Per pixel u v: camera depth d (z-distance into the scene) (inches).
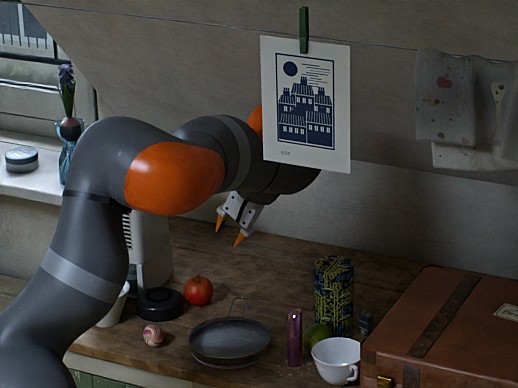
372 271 112.94
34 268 134.94
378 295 109.12
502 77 75.73
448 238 112.60
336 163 82.62
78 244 82.77
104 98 118.67
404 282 111.01
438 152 79.84
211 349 101.98
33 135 131.39
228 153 88.00
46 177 121.88
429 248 113.79
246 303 106.30
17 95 129.89
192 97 112.21
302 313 106.76
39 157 126.23
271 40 81.20
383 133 106.70
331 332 100.77
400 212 113.68
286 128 83.20
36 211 131.81
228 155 87.95
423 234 113.52
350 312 102.20
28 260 134.88
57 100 127.93
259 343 102.61
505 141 75.59
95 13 102.88
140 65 109.44
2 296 131.48
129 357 101.41
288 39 80.66
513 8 82.78
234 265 114.60
